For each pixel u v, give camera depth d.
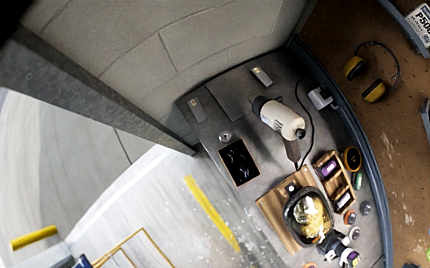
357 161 0.538
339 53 0.354
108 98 0.246
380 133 0.406
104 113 0.273
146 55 0.273
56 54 0.077
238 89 0.541
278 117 0.356
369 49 0.238
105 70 0.222
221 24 0.302
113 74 0.251
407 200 0.373
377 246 0.628
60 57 0.089
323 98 0.520
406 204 0.384
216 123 0.554
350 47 0.295
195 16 0.235
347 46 0.302
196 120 0.534
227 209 1.476
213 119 0.553
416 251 0.331
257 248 1.508
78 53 0.127
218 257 1.491
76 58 0.132
